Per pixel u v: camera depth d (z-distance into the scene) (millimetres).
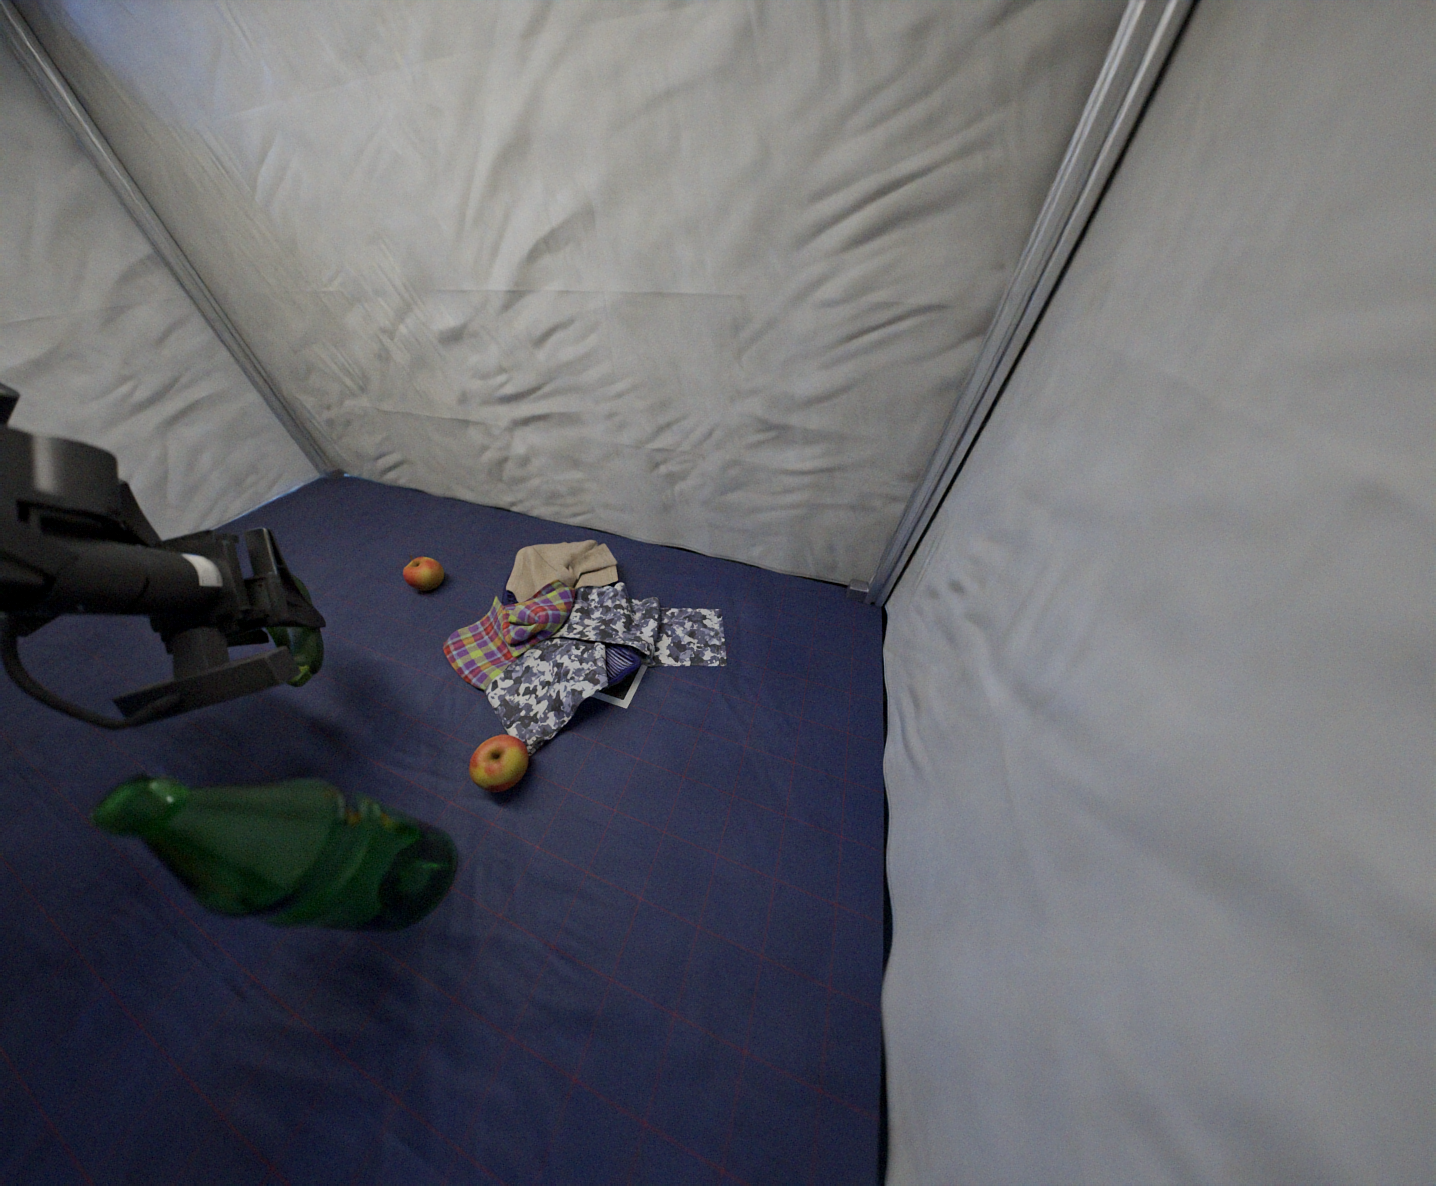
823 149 323
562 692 469
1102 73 238
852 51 280
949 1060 208
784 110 317
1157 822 142
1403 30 107
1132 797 153
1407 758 85
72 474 232
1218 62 180
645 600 615
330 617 614
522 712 468
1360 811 91
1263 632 121
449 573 691
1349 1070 77
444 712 489
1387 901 82
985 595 318
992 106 275
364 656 556
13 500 204
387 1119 252
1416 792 82
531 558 647
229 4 386
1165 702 149
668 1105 258
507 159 410
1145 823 147
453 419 718
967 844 253
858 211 341
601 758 444
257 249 603
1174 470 167
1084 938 159
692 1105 258
